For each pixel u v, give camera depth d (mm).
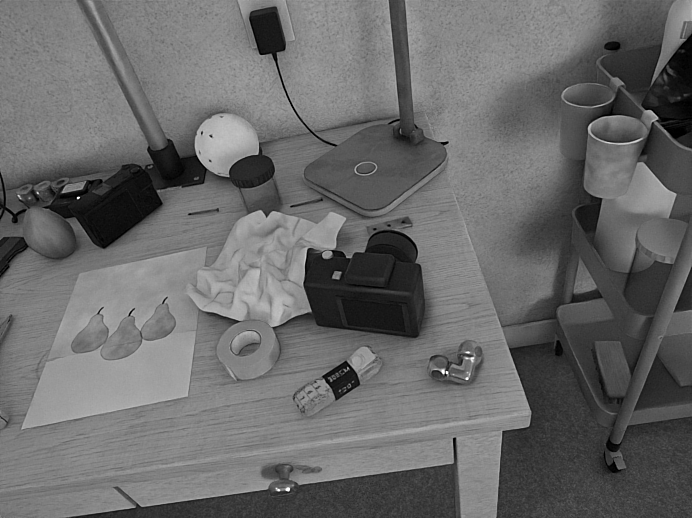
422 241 680
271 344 570
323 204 773
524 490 1147
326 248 651
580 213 1049
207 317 648
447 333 569
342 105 903
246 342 602
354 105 904
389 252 581
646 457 1153
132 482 531
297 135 937
